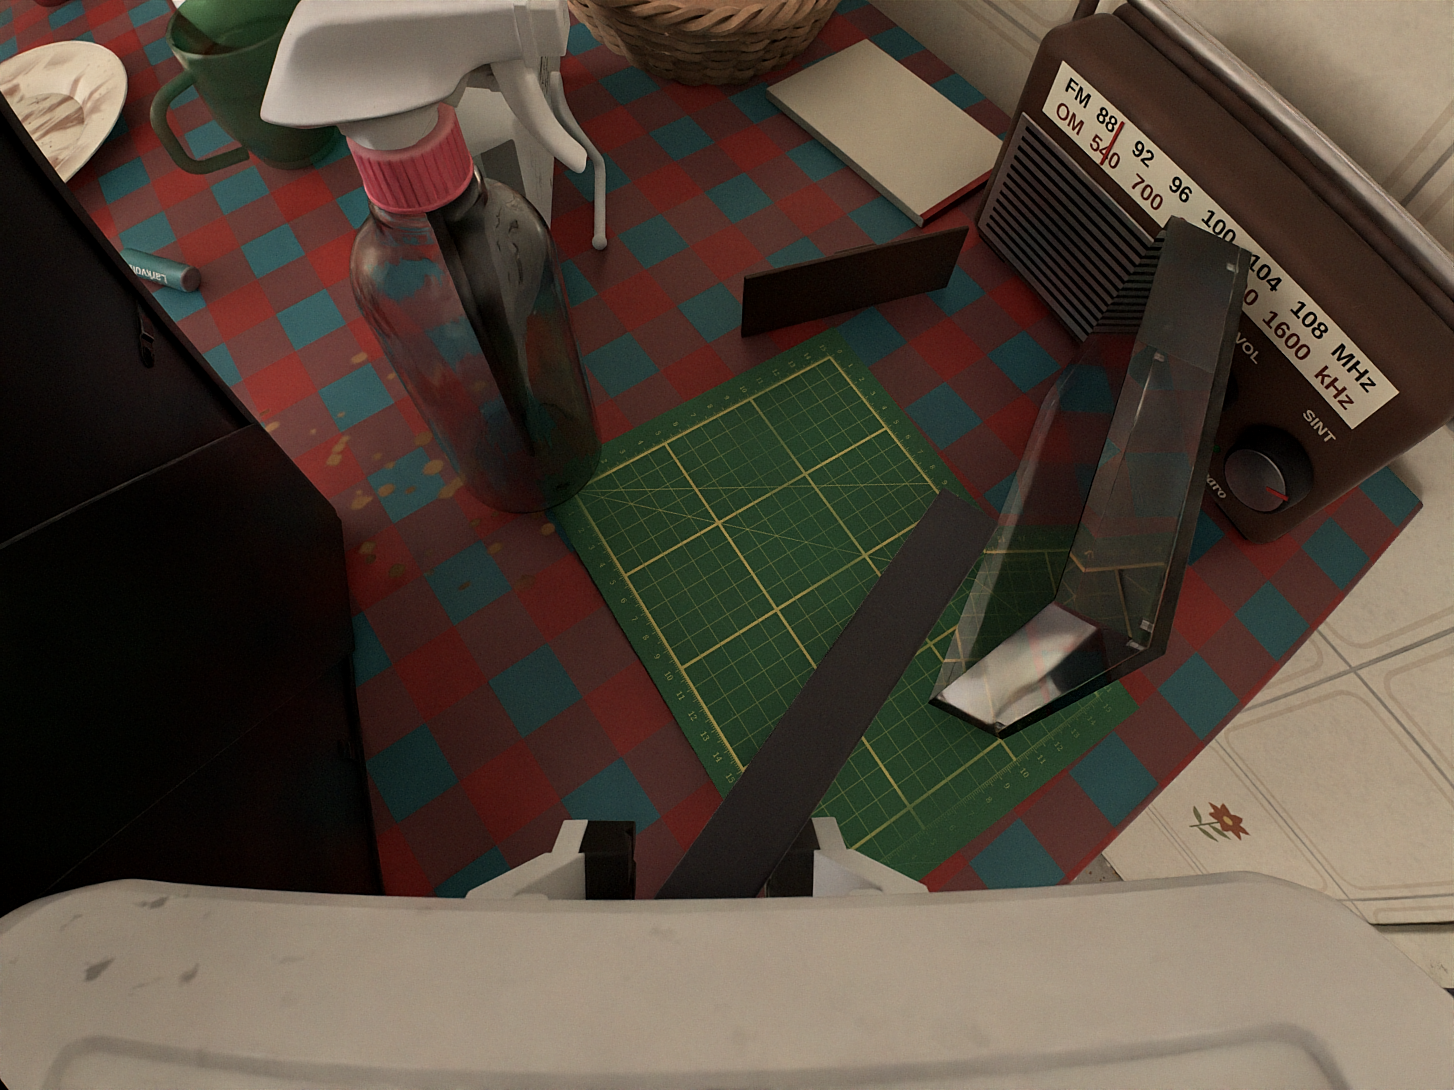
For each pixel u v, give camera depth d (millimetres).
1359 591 497
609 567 368
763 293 402
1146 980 98
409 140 210
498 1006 92
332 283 430
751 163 485
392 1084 81
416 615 357
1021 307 451
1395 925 614
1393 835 573
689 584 367
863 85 512
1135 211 358
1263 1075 82
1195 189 324
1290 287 307
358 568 364
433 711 340
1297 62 362
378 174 217
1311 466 335
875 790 335
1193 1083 82
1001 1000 95
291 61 189
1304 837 668
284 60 189
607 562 369
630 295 438
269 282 428
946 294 452
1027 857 330
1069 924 111
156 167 461
